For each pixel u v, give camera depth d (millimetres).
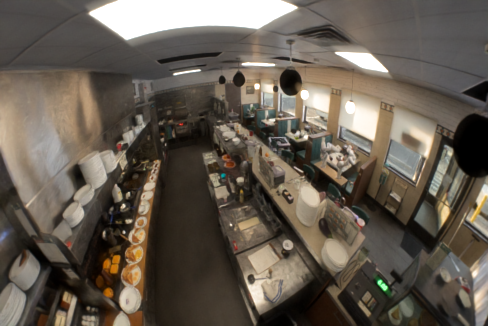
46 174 402
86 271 747
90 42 502
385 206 2193
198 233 2651
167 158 4905
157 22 715
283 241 1502
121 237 1358
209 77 6956
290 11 722
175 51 1686
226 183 2487
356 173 3135
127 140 1816
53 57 324
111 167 1197
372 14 411
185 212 3112
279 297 956
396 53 681
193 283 1801
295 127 5475
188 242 2457
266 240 1549
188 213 3091
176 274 1889
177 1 546
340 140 3734
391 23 376
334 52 1541
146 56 1472
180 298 1564
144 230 1575
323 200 1674
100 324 468
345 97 3285
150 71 2902
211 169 2870
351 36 834
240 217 1847
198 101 7163
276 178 1918
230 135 2671
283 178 1967
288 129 5367
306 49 1783
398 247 1501
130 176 2569
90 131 1046
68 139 679
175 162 5087
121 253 1175
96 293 520
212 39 1442
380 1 286
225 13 808
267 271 1223
